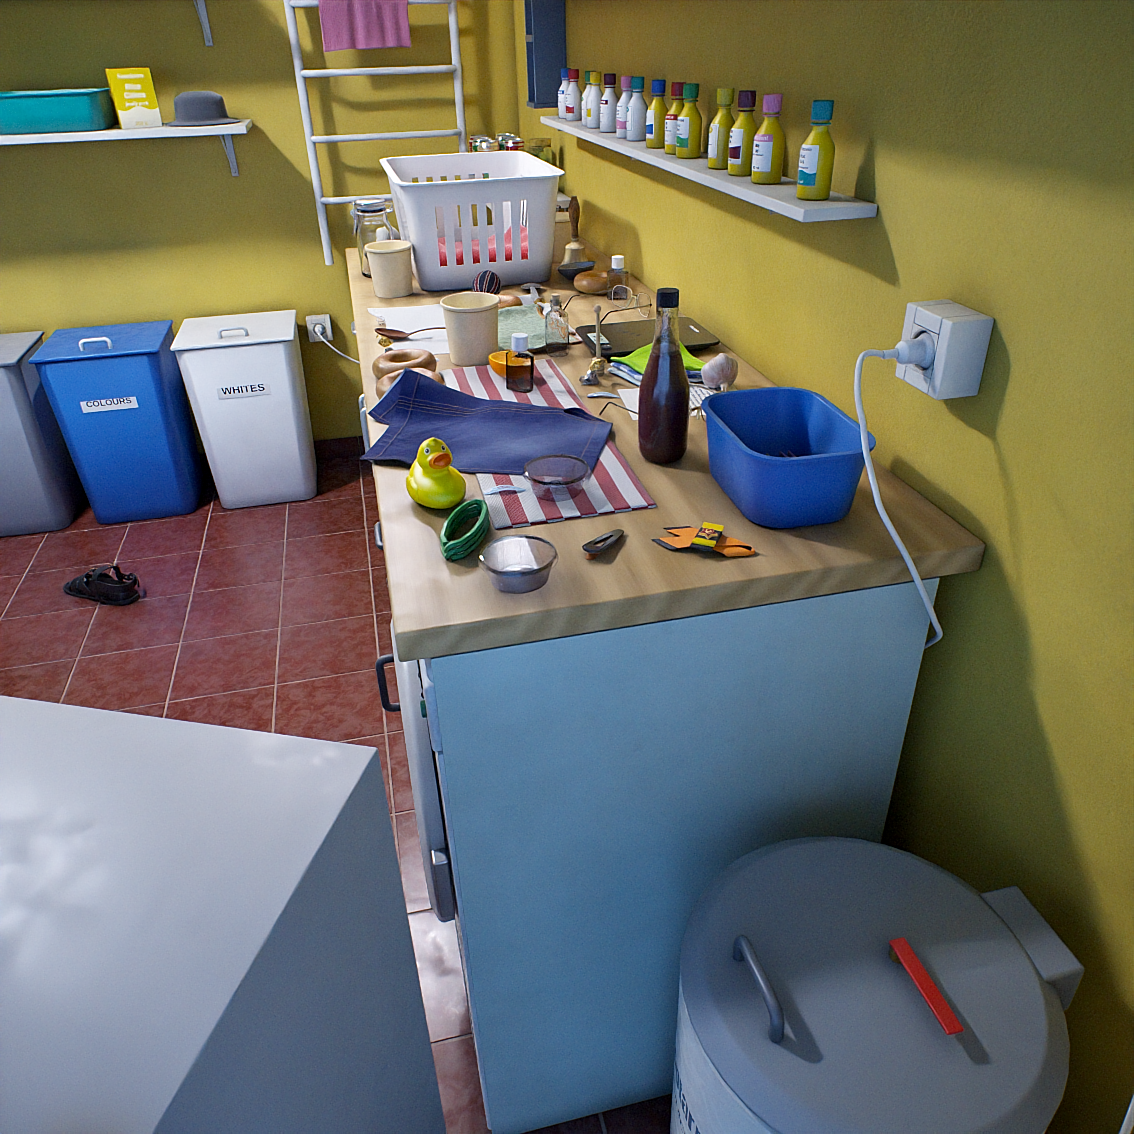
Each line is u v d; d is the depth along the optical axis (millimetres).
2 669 2303
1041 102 787
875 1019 775
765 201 1118
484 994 1119
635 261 1973
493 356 1405
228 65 2716
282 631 2417
